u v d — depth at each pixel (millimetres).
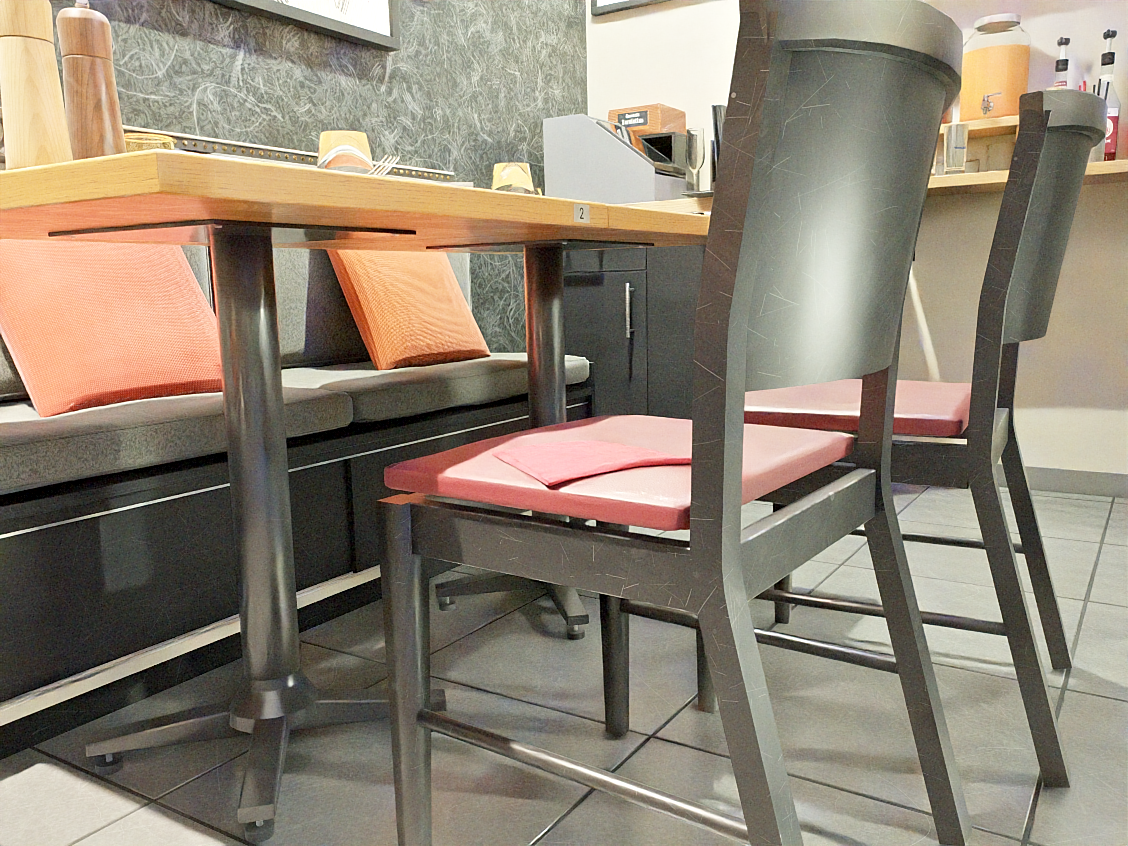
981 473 1155
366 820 1129
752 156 660
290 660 1276
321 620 1786
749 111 657
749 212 673
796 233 718
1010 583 1157
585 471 833
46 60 875
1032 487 2756
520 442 992
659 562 770
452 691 1476
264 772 1139
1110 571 2001
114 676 1384
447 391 1950
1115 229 2568
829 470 1078
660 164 2835
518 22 3014
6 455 1217
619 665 1299
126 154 752
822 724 1341
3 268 1478
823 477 1084
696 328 703
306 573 1708
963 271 2785
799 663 1553
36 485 1269
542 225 1216
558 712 1395
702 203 2722
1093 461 2670
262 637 1253
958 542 1565
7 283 1470
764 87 649
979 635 1660
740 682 728
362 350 2274
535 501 830
